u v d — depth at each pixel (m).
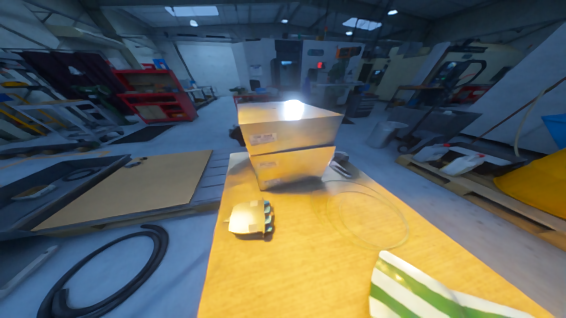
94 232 0.902
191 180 1.131
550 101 1.541
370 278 0.199
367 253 0.228
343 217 0.289
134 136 2.534
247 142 0.227
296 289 0.190
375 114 3.964
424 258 0.221
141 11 5.632
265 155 0.259
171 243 0.833
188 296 0.624
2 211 0.983
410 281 0.183
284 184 0.368
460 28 6.174
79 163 1.424
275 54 3.479
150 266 0.721
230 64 8.986
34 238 0.871
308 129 0.244
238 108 0.318
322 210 0.306
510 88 1.757
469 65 4.508
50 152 1.905
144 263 0.742
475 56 4.293
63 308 0.582
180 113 3.583
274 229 0.268
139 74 3.014
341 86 3.375
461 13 5.837
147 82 3.151
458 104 5.363
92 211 0.867
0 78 2.537
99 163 1.476
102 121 3.163
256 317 0.168
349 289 0.189
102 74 2.930
